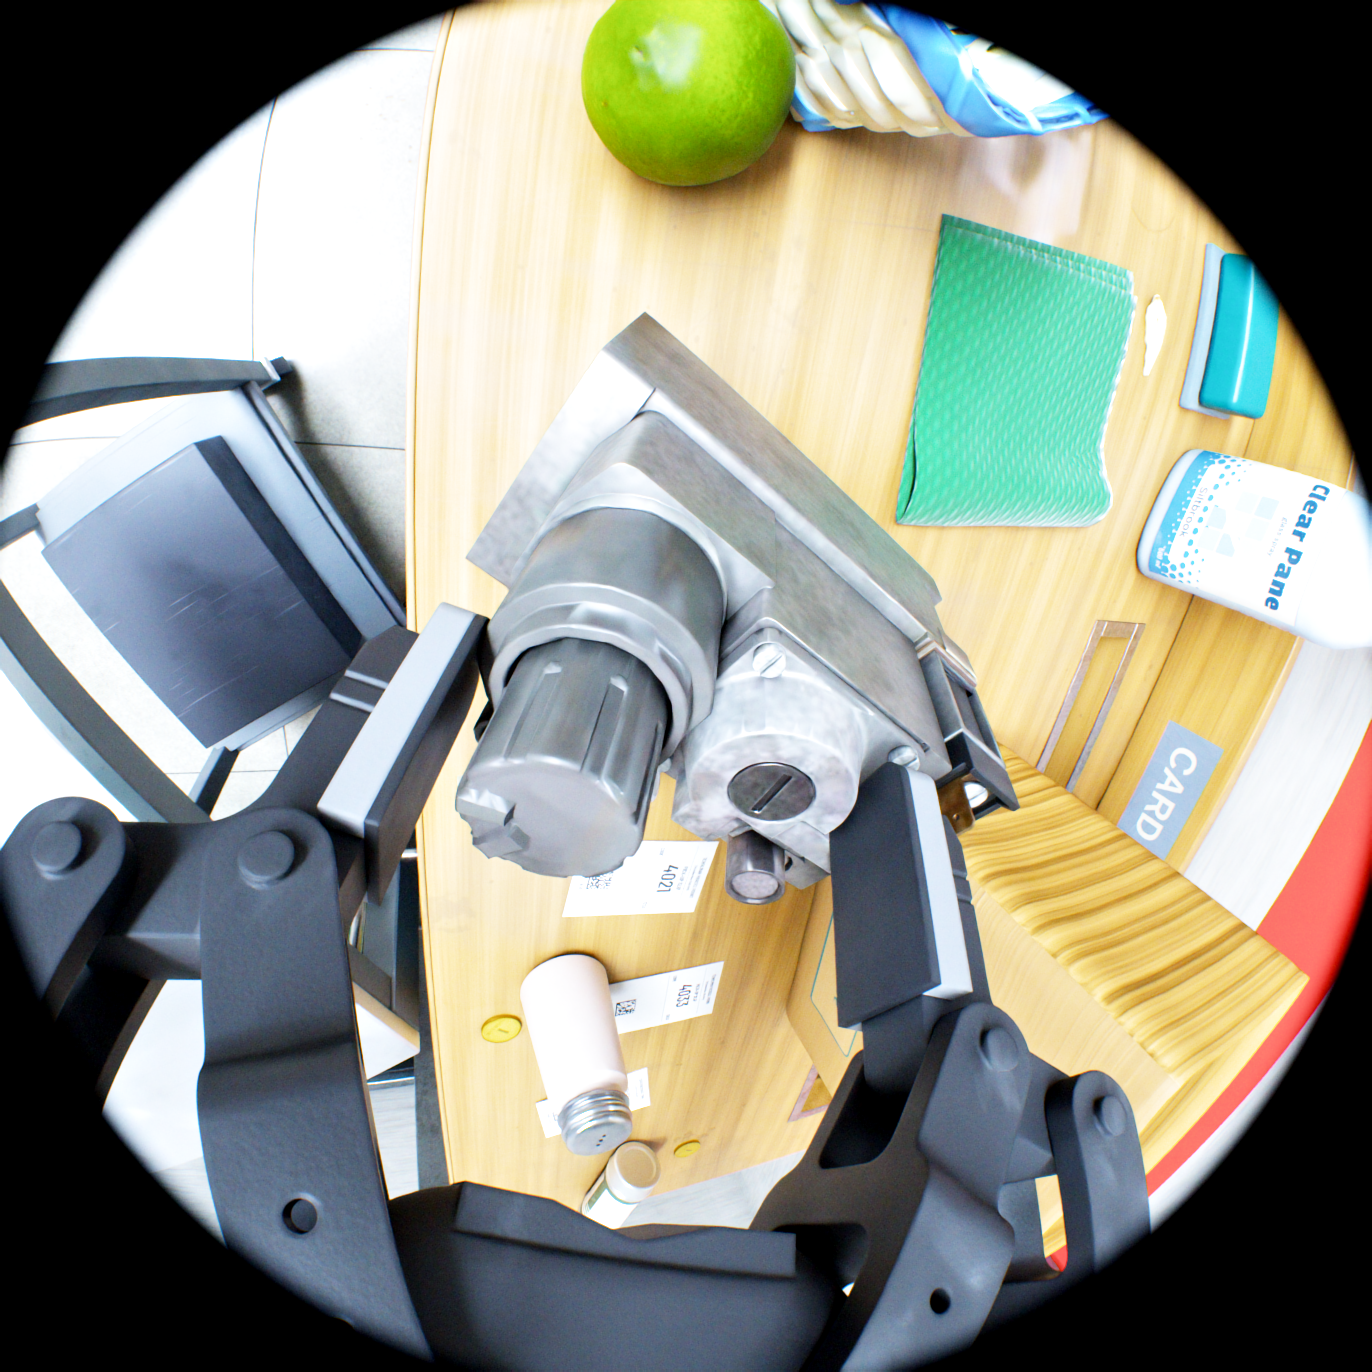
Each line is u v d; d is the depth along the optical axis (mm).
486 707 99
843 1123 77
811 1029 458
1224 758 432
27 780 221
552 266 227
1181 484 374
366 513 1000
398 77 735
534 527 140
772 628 103
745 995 476
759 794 105
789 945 466
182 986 289
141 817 251
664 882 390
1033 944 261
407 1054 362
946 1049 68
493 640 88
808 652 105
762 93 166
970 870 300
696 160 182
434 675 77
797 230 249
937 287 276
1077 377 322
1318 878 372
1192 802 455
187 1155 344
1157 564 391
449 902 343
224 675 738
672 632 84
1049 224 282
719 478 122
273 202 761
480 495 257
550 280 229
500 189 209
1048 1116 71
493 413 244
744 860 131
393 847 75
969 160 256
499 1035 402
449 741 92
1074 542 383
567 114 204
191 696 734
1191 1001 228
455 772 309
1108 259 302
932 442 306
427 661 78
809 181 241
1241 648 419
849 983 91
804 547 136
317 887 55
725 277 249
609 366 117
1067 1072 243
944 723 128
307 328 854
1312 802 382
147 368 441
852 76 171
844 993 91
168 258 739
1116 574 411
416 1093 791
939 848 90
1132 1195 62
